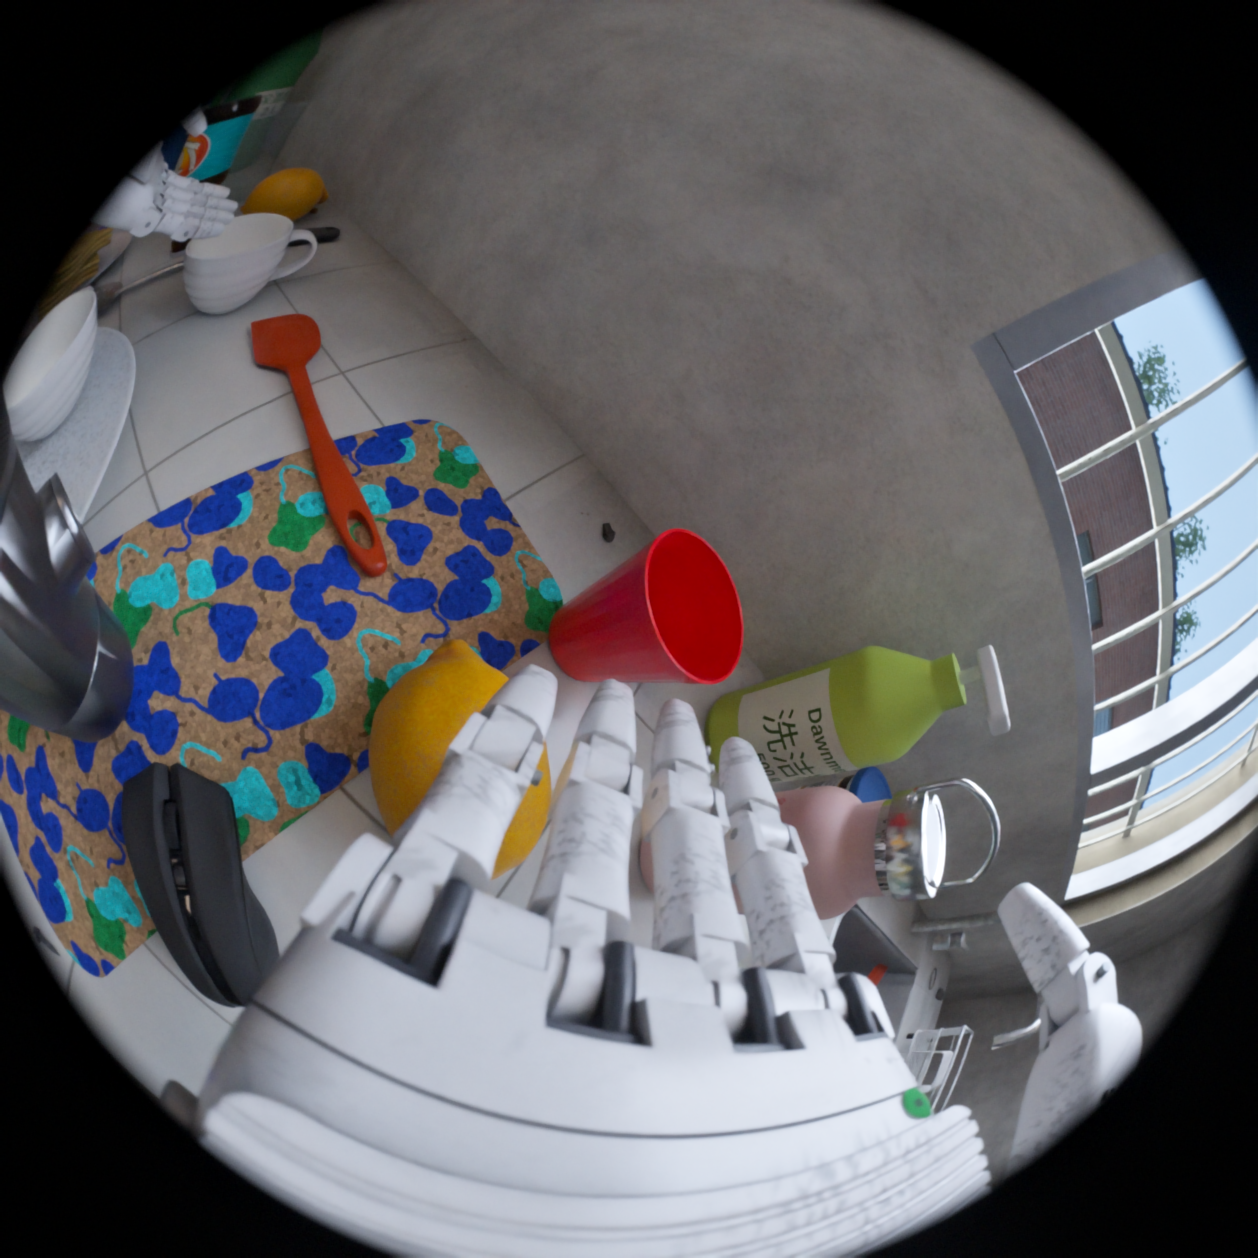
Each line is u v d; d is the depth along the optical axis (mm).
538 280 244
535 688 89
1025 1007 589
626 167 161
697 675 207
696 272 202
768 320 205
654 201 176
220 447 142
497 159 173
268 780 125
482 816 52
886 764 373
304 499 170
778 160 126
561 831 59
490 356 299
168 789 78
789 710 249
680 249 195
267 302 168
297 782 133
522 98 122
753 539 307
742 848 78
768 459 264
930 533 234
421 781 120
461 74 93
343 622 170
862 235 141
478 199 204
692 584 234
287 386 176
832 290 174
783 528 290
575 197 188
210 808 88
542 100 123
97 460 67
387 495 204
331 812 142
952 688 188
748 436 261
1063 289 82
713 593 230
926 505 226
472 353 287
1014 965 539
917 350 171
